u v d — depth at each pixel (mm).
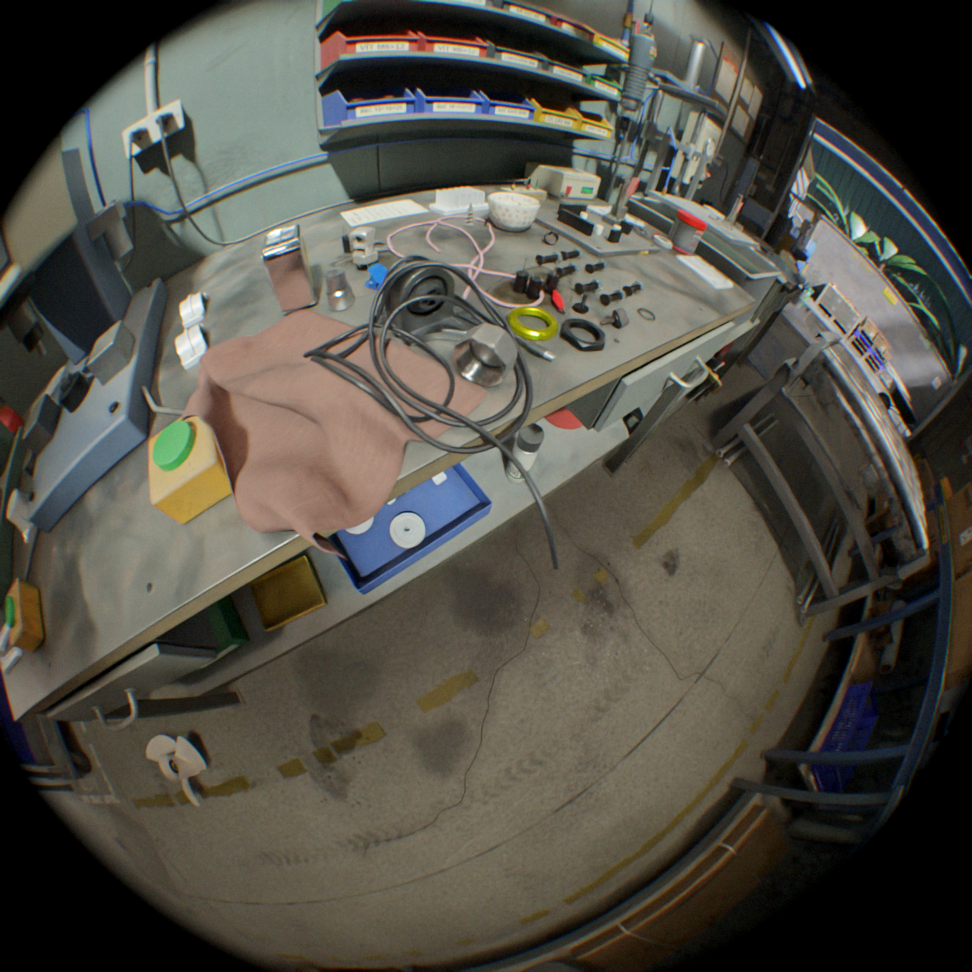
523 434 782
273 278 272
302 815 576
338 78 264
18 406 206
